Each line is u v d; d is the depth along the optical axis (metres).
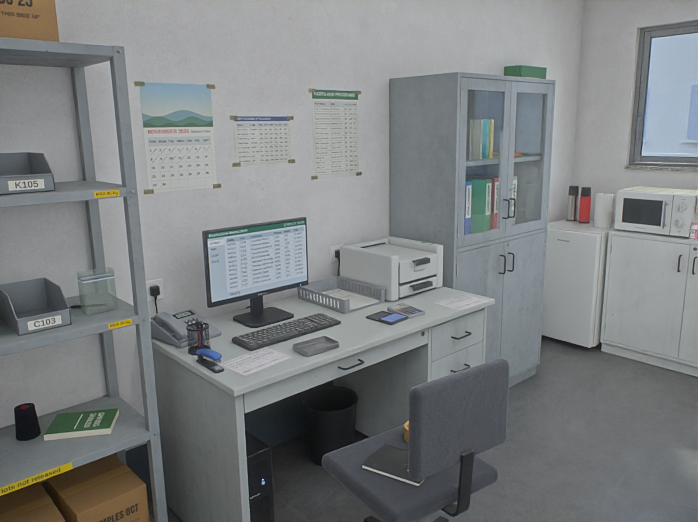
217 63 2.415
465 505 1.749
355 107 2.954
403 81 3.009
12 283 1.920
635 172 4.205
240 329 2.364
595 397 3.394
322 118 2.823
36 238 2.052
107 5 2.097
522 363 3.558
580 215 4.282
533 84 3.193
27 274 2.050
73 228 2.130
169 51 2.273
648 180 4.147
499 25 3.655
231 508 2.001
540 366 3.842
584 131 4.435
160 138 2.298
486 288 3.177
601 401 3.344
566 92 4.315
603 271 3.996
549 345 4.206
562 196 4.501
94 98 2.113
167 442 2.344
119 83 1.768
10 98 1.937
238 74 2.488
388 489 1.800
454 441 1.674
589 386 3.538
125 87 1.782
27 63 1.888
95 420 2.048
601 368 3.796
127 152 1.815
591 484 2.574
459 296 2.773
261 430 2.854
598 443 2.904
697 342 3.599
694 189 3.938
